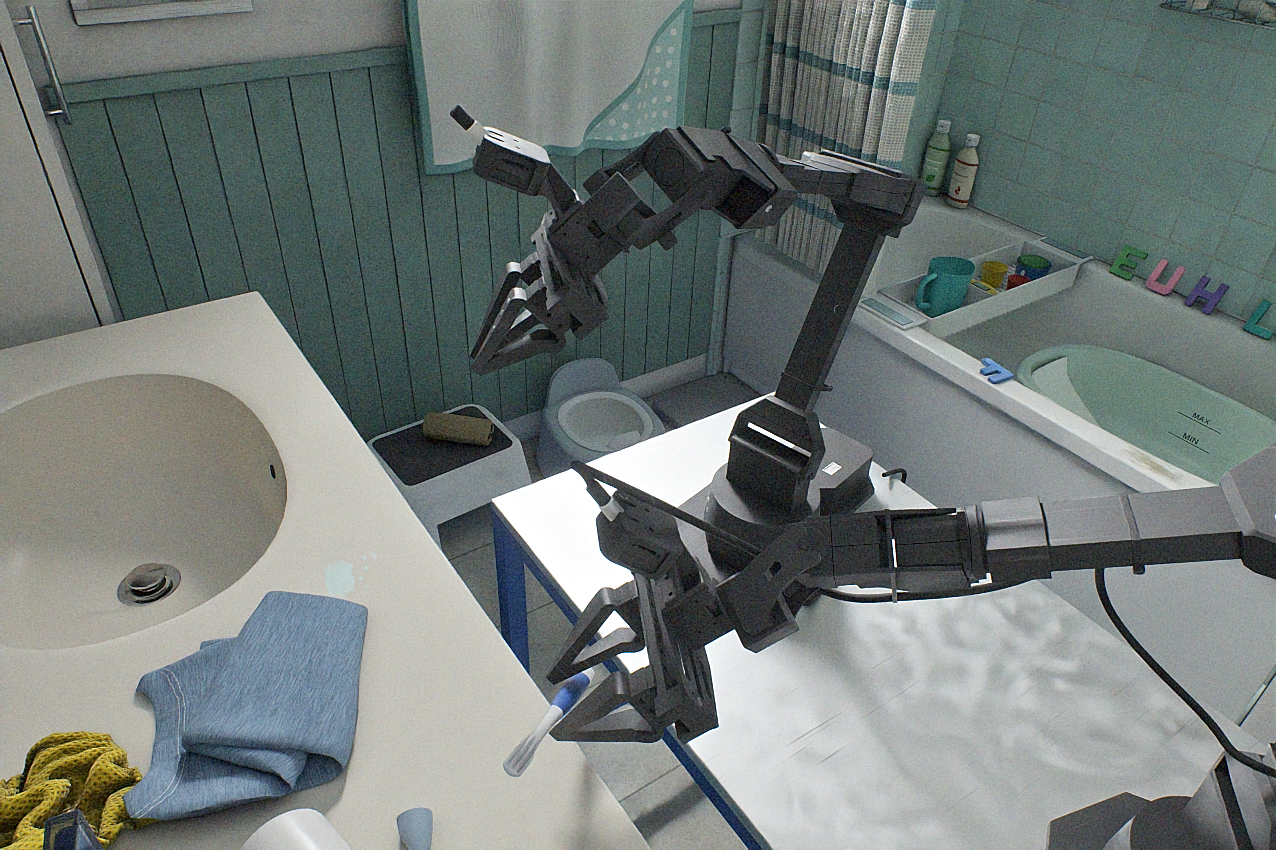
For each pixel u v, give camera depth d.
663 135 0.633
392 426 2.086
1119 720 0.876
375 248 1.837
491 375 2.177
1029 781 0.818
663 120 1.988
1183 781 0.824
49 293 1.136
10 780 0.616
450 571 0.812
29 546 1.000
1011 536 0.531
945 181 2.678
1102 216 2.313
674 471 1.165
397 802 0.629
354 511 0.872
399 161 1.772
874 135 1.886
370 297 1.886
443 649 0.740
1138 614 1.733
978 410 1.904
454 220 1.907
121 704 0.686
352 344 1.918
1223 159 2.038
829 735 0.850
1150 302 2.216
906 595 0.606
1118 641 0.957
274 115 1.598
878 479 1.166
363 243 1.816
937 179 2.643
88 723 0.672
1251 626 1.555
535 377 2.261
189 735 0.634
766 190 0.664
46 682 0.700
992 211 2.577
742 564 1.000
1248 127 1.977
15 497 1.007
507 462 1.962
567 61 1.762
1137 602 1.727
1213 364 2.128
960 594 0.615
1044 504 0.548
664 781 1.574
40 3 1.337
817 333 0.950
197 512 1.068
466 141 1.735
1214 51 1.987
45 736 0.661
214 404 1.060
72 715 0.677
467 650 0.740
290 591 0.785
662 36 1.883
